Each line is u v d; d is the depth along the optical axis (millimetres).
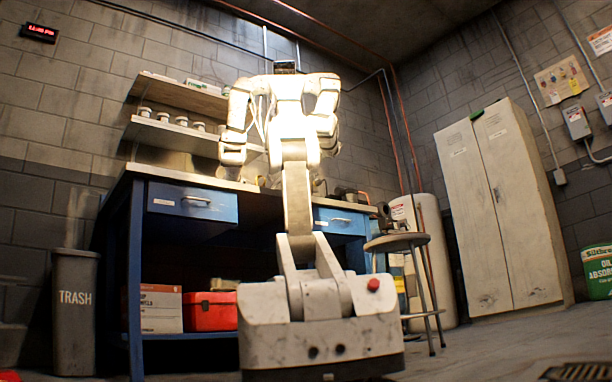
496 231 2515
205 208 1601
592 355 786
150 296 1550
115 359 1581
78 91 2026
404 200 3116
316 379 981
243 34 3157
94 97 2088
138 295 1285
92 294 1380
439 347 1721
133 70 2335
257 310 1064
